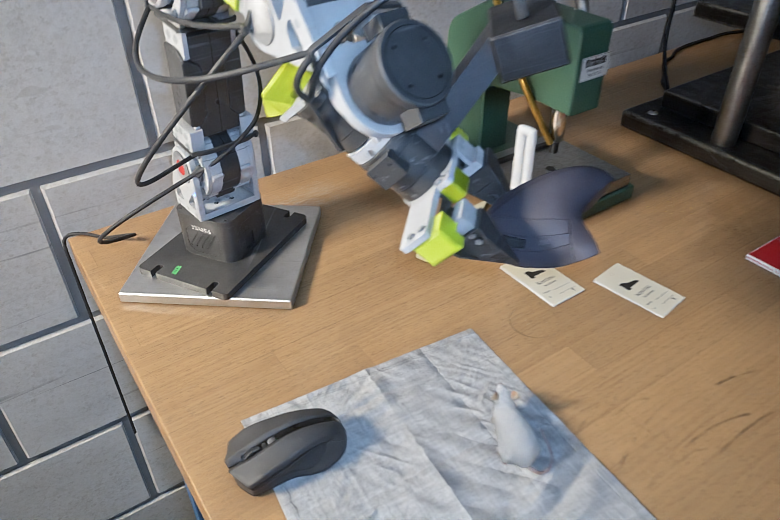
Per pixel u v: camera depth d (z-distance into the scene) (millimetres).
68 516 1154
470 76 454
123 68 829
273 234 830
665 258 821
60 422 1045
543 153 961
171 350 698
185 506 1318
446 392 647
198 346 702
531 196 524
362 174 996
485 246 499
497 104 973
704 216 897
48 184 854
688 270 801
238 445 567
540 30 411
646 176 985
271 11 447
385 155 475
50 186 853
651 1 1356
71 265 908
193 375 669
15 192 837
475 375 665
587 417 622
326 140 1064
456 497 551
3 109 775
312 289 778
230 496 557
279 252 814
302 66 418
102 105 837
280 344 704
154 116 885
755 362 677
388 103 417
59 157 839
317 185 971
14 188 834
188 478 574
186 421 622
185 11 593
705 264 811
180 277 761
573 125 1126
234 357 689
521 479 567
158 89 868
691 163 1016
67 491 1124
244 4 471
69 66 793
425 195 496
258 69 429
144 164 542
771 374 664
